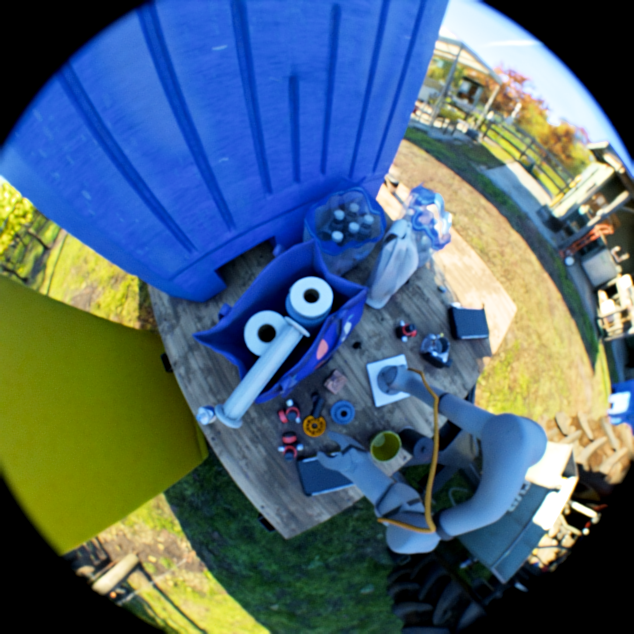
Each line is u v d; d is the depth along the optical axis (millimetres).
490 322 658
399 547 134
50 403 201
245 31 86
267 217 485
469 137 3245
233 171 309
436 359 537
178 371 564
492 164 2603
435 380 578
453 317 626
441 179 1961
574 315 1360
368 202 550
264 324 353
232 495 832
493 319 664
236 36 90
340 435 401
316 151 374
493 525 262
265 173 367
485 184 2125
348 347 614
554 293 1443
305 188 469
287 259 408
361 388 570
